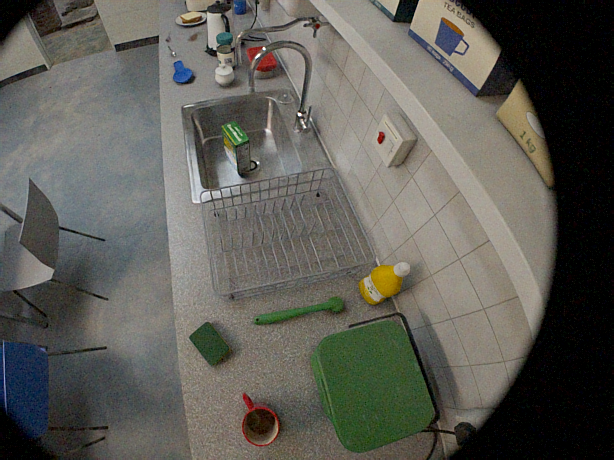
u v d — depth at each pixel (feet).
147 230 6.233
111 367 4.842
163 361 4.889
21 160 7.574
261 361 2.206
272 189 3.025
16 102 9.158
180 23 5.016
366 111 2.238
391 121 1.774
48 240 4.017
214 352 2.156
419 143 1.701
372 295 2.248
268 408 1.785
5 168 7.463
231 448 1.901
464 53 0.765
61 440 4.169
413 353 1.595
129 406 4.514
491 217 0.604
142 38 10.089
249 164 3.771
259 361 2.206
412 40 0.961
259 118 4.105
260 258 2.643
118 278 5.696
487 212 0.614
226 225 2.832
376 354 1.608
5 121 8.634
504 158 0.661
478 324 1.443
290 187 3.037
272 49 2.439
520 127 0.653
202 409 2.042
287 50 3.832
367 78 2.099
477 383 1.461
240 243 2.727
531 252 0.527
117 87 9.024
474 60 0.737
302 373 2.149
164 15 5.370
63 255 5.995
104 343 5.056
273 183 3.062
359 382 1.537
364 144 2.395
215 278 2.311
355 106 2.394
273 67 3.847
